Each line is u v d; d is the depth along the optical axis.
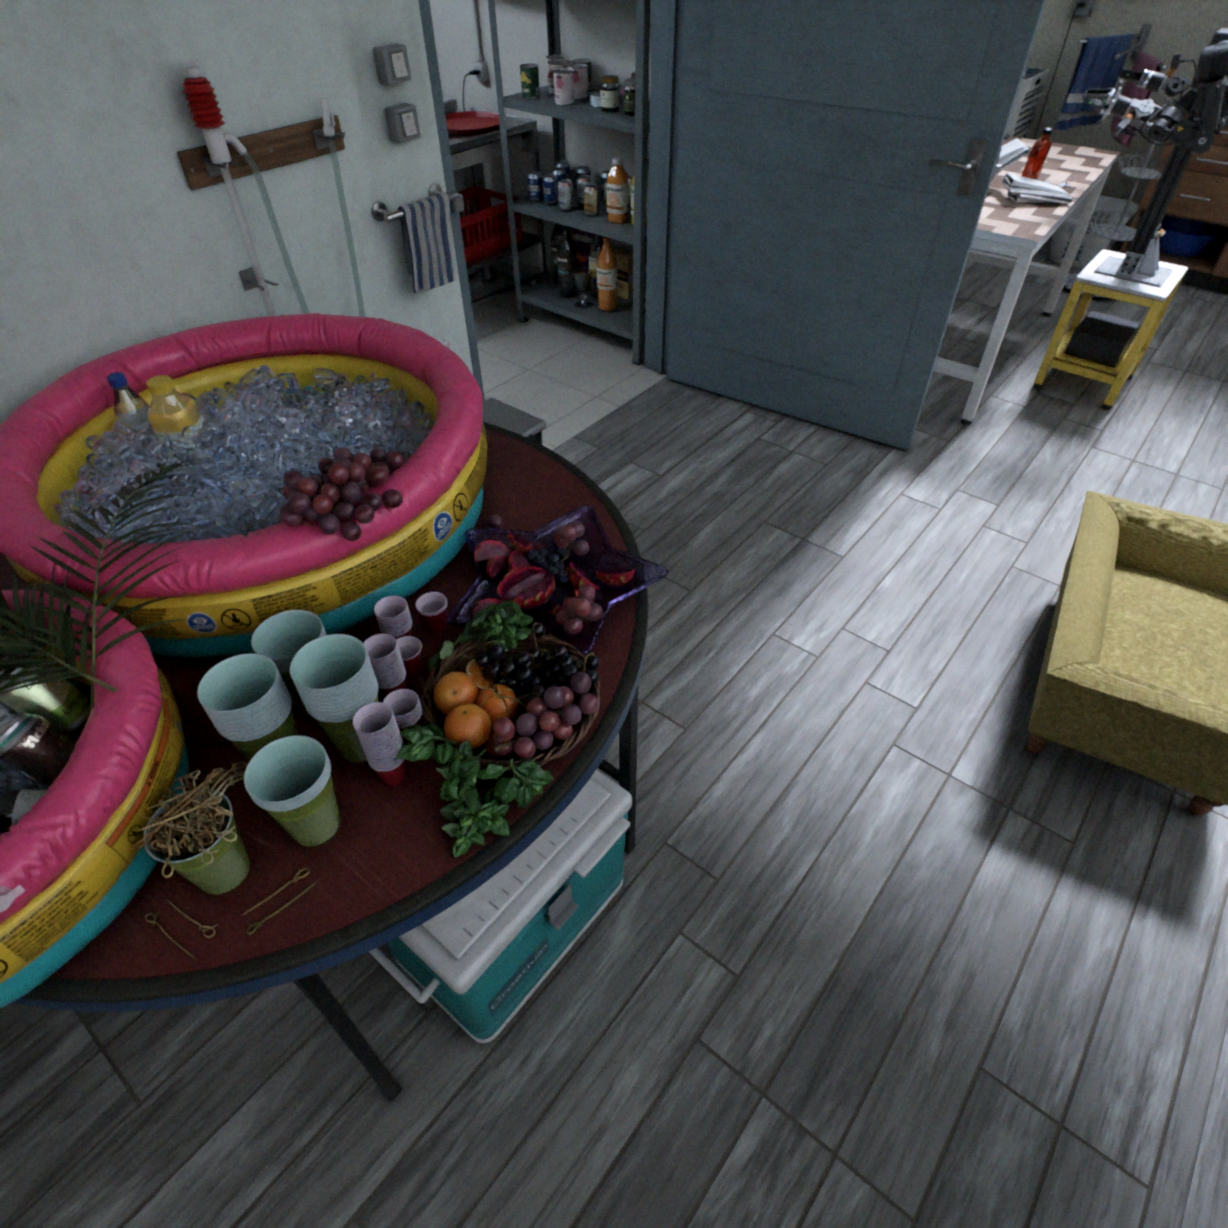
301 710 1.161
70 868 0.850
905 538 2.613
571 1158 1.379
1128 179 4.361
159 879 0.982
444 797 1.021
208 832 0.881
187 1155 1.387
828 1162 1.372
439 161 2.048
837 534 2.631
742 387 3.211
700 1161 1.374
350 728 1.033
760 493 2.803
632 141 3.312
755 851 1.800
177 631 1.159
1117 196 4.435
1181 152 2.724
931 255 2.518
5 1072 1.485
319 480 1.140
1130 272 2.971
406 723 1.086
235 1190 1.350
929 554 2.553
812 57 2.369
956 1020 1.536
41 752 0.977
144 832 0.932
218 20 1.525
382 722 1.031
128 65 1.445
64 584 1.044
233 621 1.155
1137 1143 1.388
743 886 1.739
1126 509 2.142
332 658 1.050
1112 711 1.722
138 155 1.520
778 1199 1.334
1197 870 1.757
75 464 1.439
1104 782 1.924
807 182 2.591
